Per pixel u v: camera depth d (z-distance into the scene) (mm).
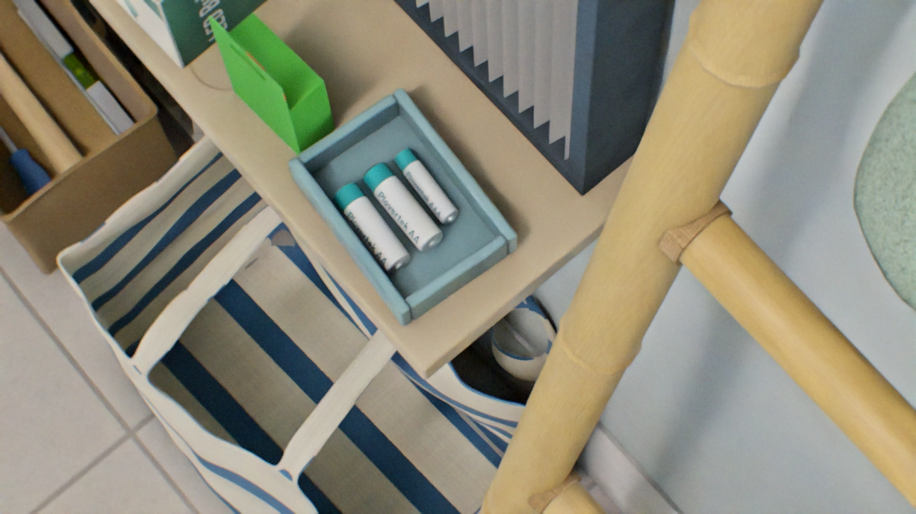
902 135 545
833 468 1070
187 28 929
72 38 1756
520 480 921
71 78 1745
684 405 1254
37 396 1649
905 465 627
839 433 1018
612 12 750
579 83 814
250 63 894
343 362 1651
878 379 637
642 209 654
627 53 805
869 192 597
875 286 832
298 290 1676
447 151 917
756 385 1087
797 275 907
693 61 574
